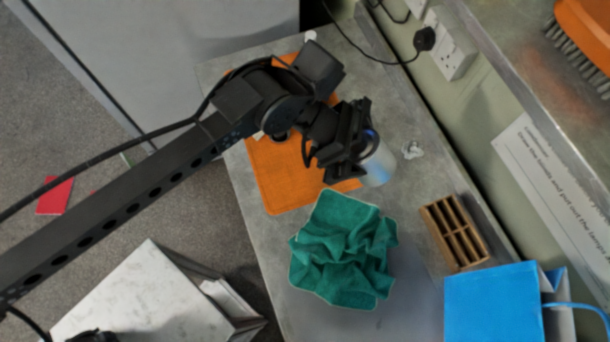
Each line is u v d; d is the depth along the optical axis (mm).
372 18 1086
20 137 1940
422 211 849
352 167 534
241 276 1656
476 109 775
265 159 922
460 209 835
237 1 1024
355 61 1049
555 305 544
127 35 988
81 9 875
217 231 1739
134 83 1156
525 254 785
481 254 813
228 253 1697
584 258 633
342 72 465
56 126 1967
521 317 546
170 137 1503
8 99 2036
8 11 2299
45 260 320
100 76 1080
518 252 806
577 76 393
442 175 907
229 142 407
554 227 674
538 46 409
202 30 1069
